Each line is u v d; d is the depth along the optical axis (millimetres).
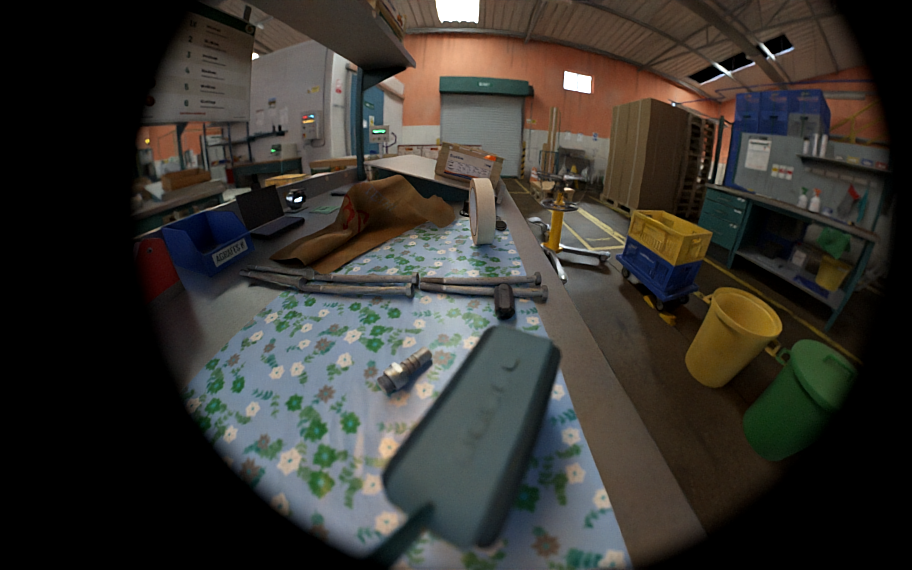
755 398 411
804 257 927
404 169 547
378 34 464
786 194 1231
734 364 490
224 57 150
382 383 96
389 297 197
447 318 183
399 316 174
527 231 414
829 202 758
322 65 2106
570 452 75
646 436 76
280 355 93
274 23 2454
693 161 3078
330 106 2346
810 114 858
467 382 64
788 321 732
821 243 630
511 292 201
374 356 126
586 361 143
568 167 6775
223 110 189
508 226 434
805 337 546
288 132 2283
